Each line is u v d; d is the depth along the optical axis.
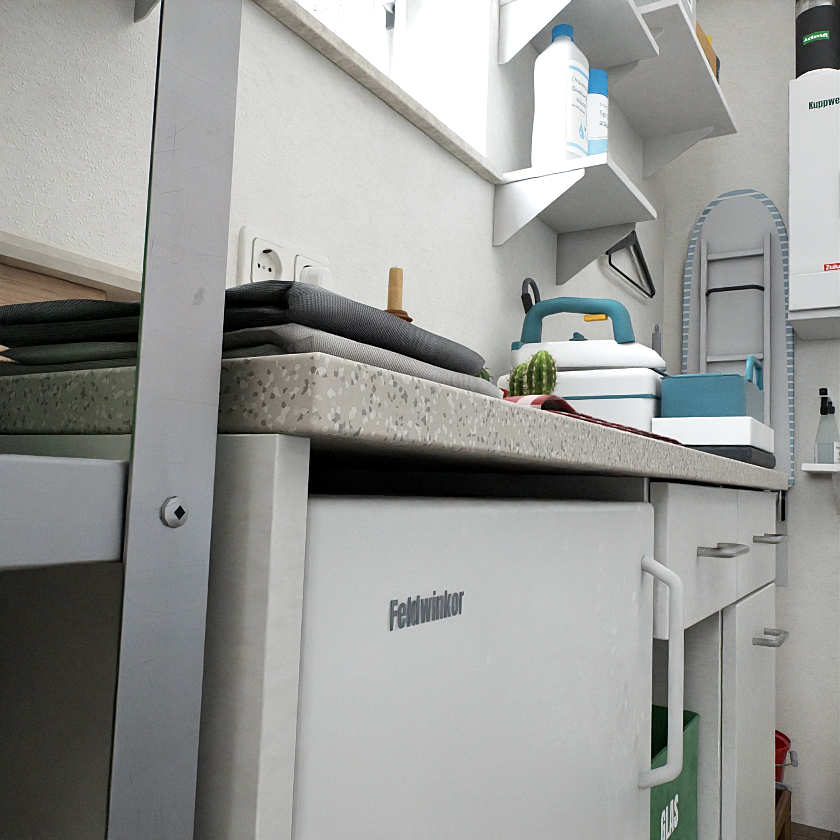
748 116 2.298
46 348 0.371
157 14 0.773
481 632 0.405
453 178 1.277
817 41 1.980
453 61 1.427
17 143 0.649
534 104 1.562
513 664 0.437
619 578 0.600
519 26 1.403
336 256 1.012
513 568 0.439
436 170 1.231
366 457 0.472
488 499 0.431
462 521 0.389
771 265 2.187
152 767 0.231
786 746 1.895
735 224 2.249
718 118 2.067
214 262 0.254
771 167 2.251
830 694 2.055
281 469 0.268
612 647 0.584
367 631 0.320
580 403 1.212
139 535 0.228
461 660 0.387
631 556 0.626
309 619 0.290
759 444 1.133
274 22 0.917
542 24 1.378
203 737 0.273
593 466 0.490
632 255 2.114
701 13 2.400
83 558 0.216
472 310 1.329
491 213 1.394
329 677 0.299
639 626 0.643
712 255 2.259
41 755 0.321
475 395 0.354
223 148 0.258
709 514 0.847
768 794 1.176
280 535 0.267
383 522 0.330
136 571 0.227
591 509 0.550
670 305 2.371
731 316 2.232
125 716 0.223
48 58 0.673
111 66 0.727
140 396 0.229
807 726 2.077
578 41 1.531
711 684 0.976
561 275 1.636
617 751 0.591
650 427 1.157
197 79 0.248
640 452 0.571
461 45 1.421
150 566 0.231
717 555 0.784
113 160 0.728
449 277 1.263
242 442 0.275
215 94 0.255
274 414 0.268
